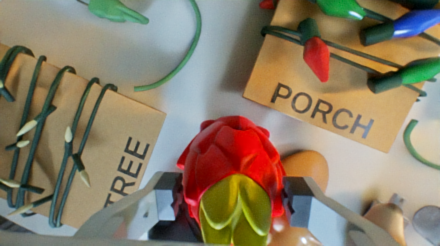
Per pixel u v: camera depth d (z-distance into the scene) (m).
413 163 0.189
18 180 0.174
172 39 0.181
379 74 0.147
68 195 0.175
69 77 0.162
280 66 0.156
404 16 0.131
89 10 0.165
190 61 0.183
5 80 0.156
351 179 0.193
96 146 0.169
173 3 0.177
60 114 0.166
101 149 0.169
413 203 0.194
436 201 0.193
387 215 0.099
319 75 0.130
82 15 0.181
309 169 0.177
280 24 0.152
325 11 0.134
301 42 0.145
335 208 0.069
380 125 0.160
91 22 0.181
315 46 0.130
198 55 0.182
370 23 0.151
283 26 0.153
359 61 0.154
